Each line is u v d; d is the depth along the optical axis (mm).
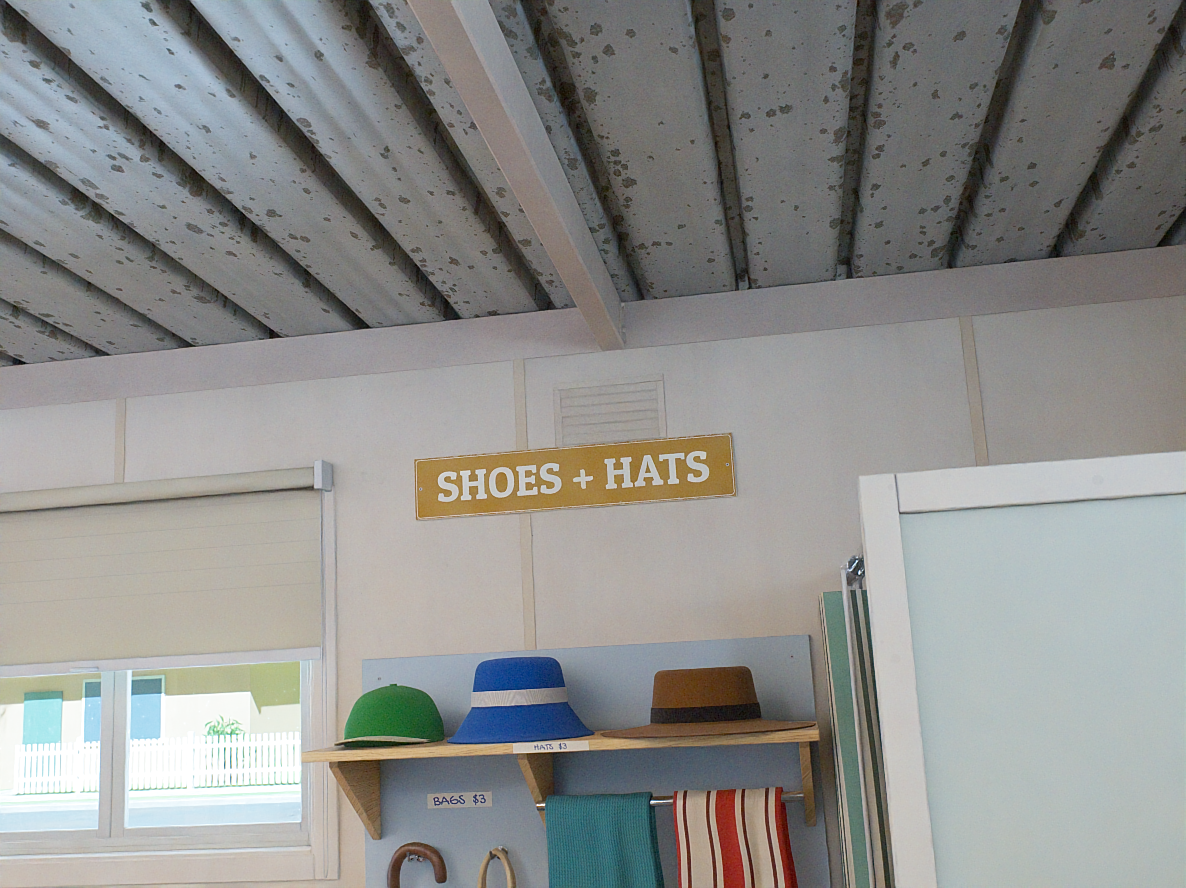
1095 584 1266
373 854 2316
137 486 2506
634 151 1805
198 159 1766
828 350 2359
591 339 2444
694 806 2066
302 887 2348
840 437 2324
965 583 1289
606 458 2388
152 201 1896
